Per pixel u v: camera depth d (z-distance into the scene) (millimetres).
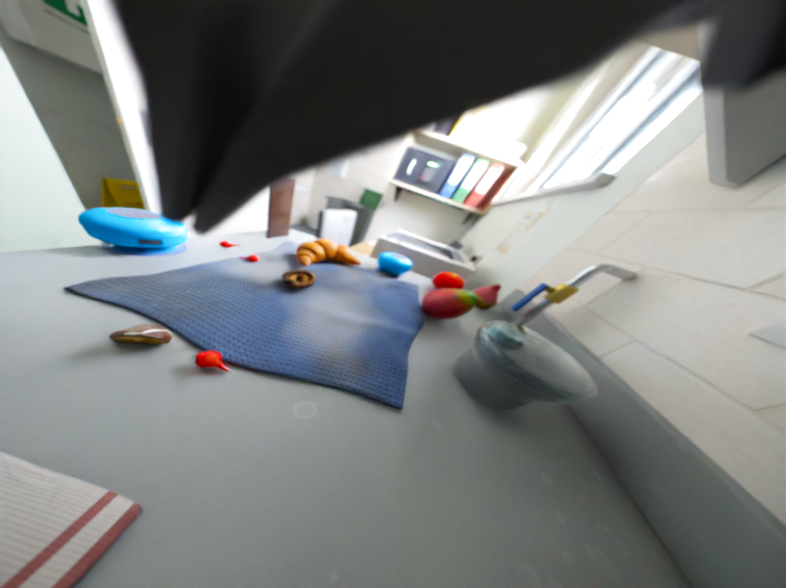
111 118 1241
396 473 129
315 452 126
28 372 117
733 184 235
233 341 174
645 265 276
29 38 871
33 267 181
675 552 135
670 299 230
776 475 130
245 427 126
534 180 1212
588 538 130
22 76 957
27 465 86
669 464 157
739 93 198
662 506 149
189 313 187
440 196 1381
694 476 145
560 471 166
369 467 128
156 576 76
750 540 118
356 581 89
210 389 139
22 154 826
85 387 119
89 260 210
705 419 165
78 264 201
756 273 186
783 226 187
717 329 187
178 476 100
